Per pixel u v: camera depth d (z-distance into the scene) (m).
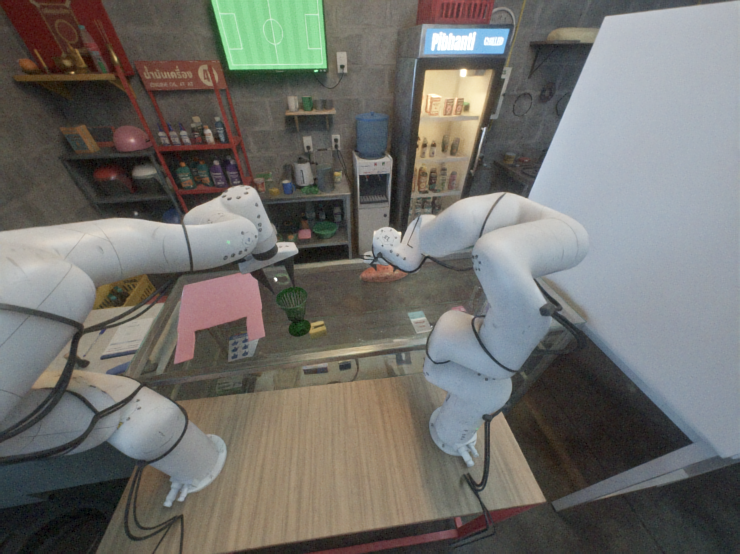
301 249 2.937
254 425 0.738
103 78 1.711
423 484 0.635
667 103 0.681
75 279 0.269
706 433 0.678
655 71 0.697
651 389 0.793
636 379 0.839
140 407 0.468
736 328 0.607
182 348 0.836
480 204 0.442
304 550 1.161
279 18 1.772
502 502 0.609
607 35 0.797
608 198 0.846
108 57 1.833
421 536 1.097
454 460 0.672
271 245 0.598
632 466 1.390
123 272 0.357
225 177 2.466
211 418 0.752
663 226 0.717
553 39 2.023
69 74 1.684
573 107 0.926
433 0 1.549
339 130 2.356
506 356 0.417
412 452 0.686
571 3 2.034
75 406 0.370
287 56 1.902
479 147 1.962
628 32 0.745
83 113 2.015
